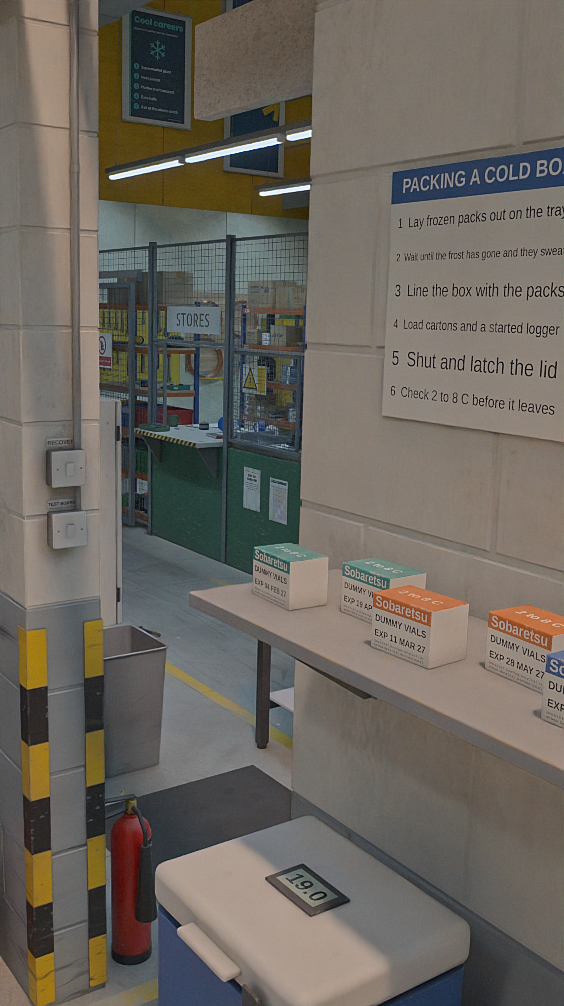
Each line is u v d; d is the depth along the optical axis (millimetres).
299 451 6910
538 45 1021
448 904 1247
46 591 2425
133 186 10882
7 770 2626
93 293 2366
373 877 1152
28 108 2201
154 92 10799
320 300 1356
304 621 1128
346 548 1357
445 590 1206
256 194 11805
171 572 7166
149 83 10747
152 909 2748
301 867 1162
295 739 1498
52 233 2283
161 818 3649
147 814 3673
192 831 3561
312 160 1344
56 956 2615
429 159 1168
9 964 2775
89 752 2566
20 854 2604
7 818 2663
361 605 1136
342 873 1158
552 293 1028
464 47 1103
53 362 2336
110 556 2690
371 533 1311
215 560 7553
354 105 1263
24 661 2433
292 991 953
